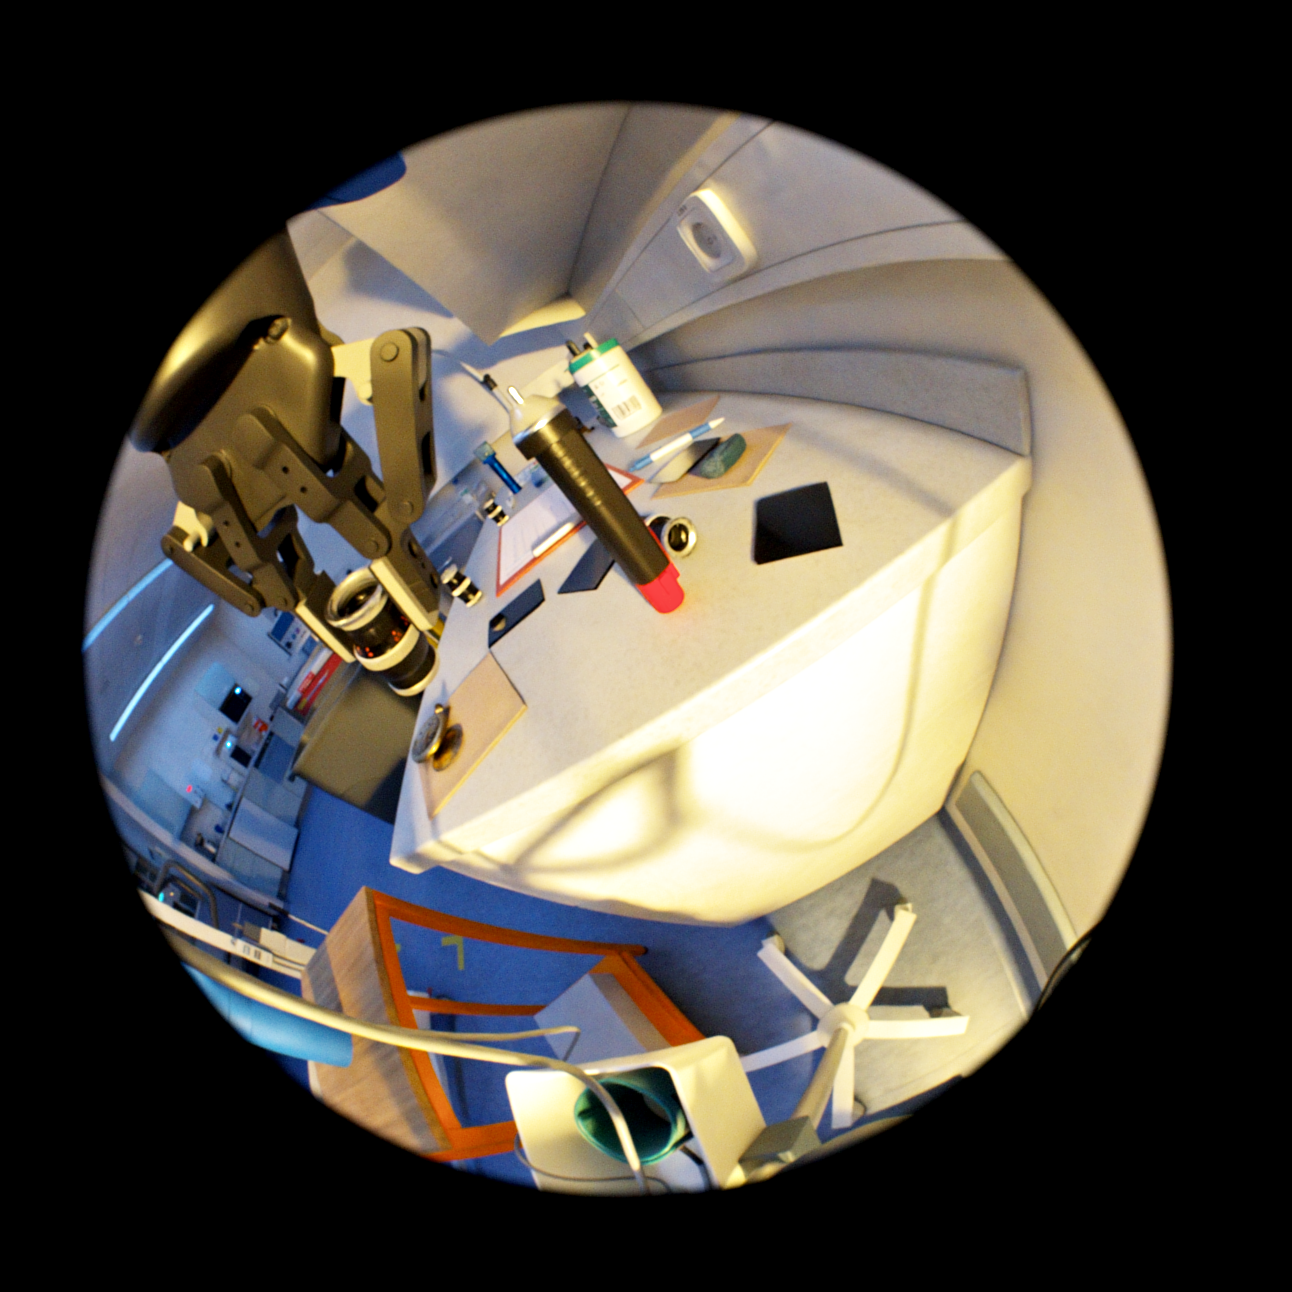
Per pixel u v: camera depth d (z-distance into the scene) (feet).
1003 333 0.303
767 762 0.850
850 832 1.473
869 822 1.478
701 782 0.834
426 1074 0.600
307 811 10.769
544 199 0.819
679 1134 0.405
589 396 1.971
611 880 1.119
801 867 1.612
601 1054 1.659
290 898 7.536
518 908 3.813
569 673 0.856
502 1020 2.795
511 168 0.500
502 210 0.765
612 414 2.002
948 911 1.677
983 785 1.268
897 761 1.107
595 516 0.629
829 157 0.175
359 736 3.177
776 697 0.709
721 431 1.329
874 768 1.072
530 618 1.159
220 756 9.053
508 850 0.875
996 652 0.892
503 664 1.072
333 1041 0.617
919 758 1.173
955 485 0.531
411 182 0.342
